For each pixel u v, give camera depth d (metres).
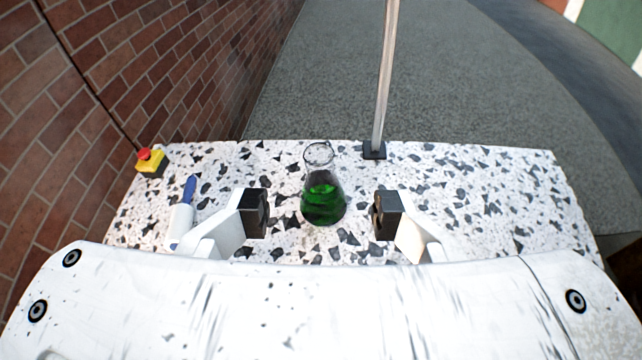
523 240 0.419
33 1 0.312
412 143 0.613
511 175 0.519
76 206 0.548
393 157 0.590
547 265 0.054
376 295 0.054
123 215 0.565
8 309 0.302
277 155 0.632
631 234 0.892
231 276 0.059
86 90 0.552
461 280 0.055
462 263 0.060
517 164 0.537
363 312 0.050
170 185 0.610
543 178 0.500
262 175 0.597
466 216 0.473
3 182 0.329
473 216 0.471
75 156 0.541
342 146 0.629
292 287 0.056
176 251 0.074
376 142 0.574
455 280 0.055
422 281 0.056
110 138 0.669
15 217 0.359
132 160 0.777
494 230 0.444
